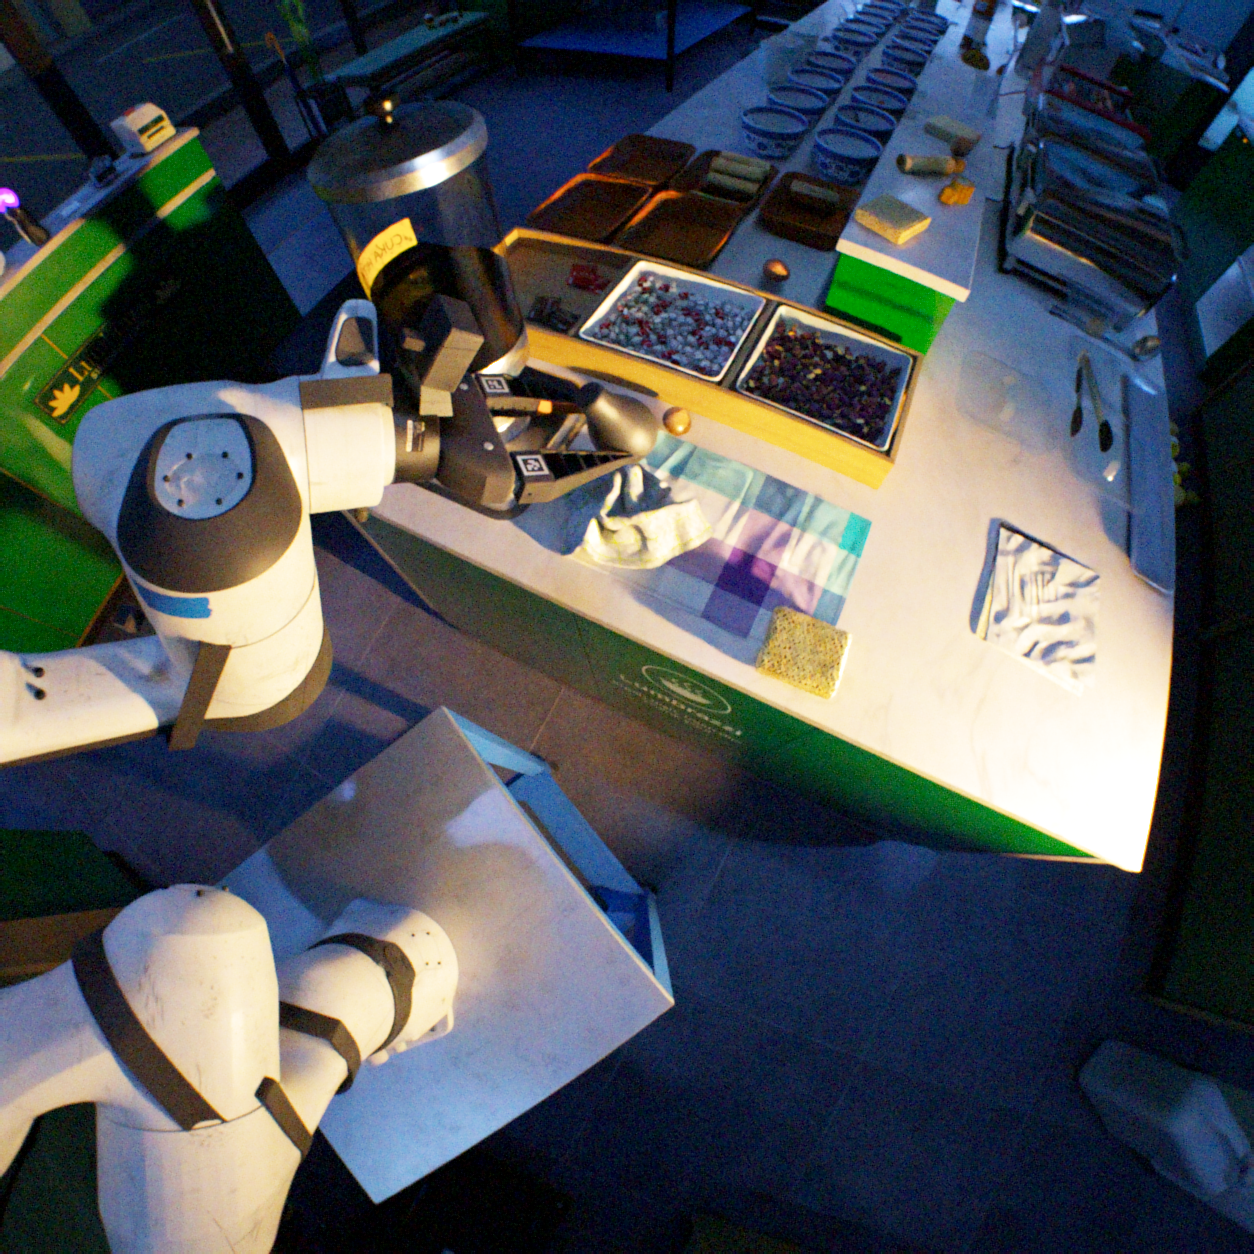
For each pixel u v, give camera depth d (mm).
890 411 794
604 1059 1188
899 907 1303
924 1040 1172
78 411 1215
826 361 827
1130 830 603
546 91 2927
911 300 756
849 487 789
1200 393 1974
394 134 366
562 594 735
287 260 2296
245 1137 207
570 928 558
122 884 1187
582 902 568
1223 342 1794
